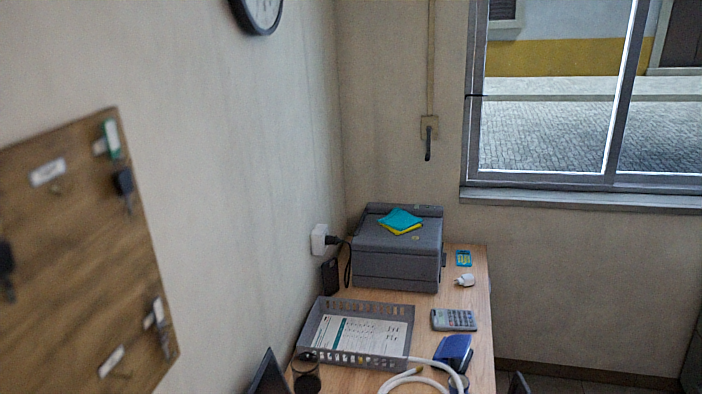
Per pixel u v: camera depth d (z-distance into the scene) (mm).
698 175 1960
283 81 1366
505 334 2329
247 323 1203
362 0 1831
